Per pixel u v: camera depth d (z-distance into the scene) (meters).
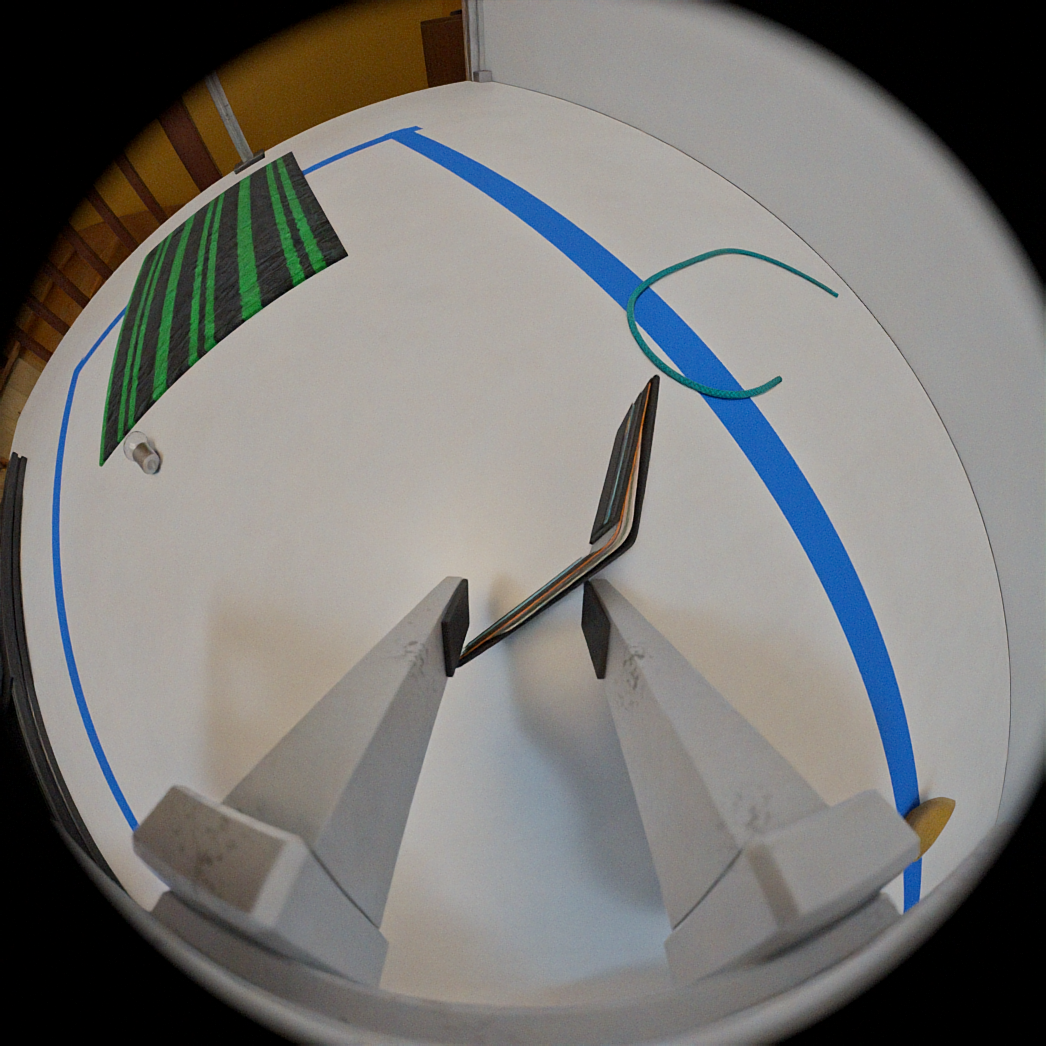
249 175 0.247
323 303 0.187
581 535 0.162
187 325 0.182
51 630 0.127
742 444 0.174
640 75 0.185
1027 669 0.119
